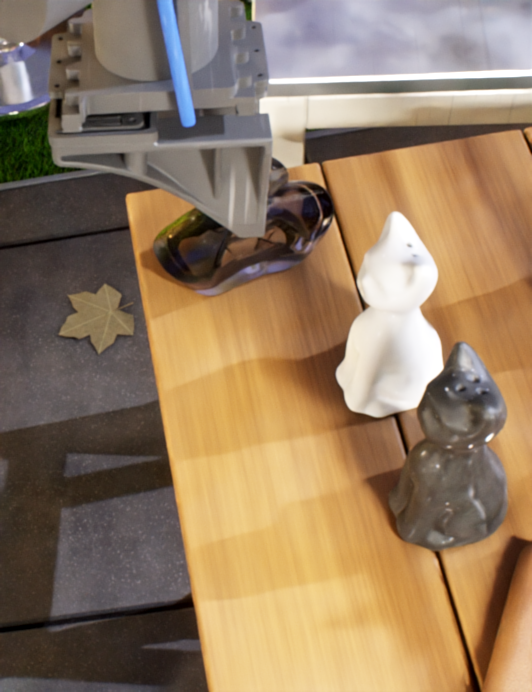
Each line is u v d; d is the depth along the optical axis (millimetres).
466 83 765
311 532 578
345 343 633
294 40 801
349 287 653
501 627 526
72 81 577
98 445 1688
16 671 1526
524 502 569
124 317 1799
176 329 656
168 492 1630
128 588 1563
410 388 588
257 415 618
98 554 1596
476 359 496
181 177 599
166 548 1586
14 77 2078
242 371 634
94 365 1764
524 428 590
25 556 1612
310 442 604
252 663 547
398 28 792
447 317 632
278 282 662
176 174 598
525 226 656
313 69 784
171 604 1546
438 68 766
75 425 1712
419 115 795
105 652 1521
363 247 666
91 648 1527
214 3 551
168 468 1651
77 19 606
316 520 581
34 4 475
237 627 558
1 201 1971
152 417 1699
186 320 658
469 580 552
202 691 1474
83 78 568
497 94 772
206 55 562
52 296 1846
